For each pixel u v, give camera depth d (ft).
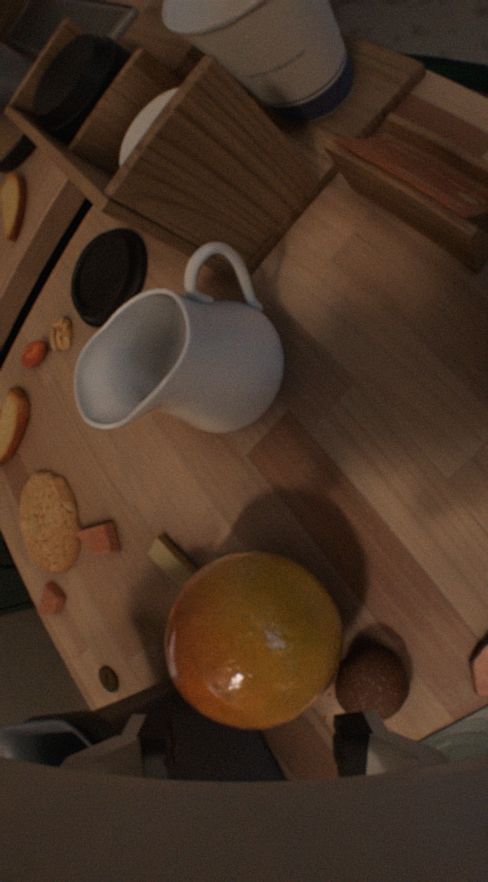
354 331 0.827
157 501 1.099
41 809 0.224
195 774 0.705
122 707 0.835
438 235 0.674
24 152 1.540
